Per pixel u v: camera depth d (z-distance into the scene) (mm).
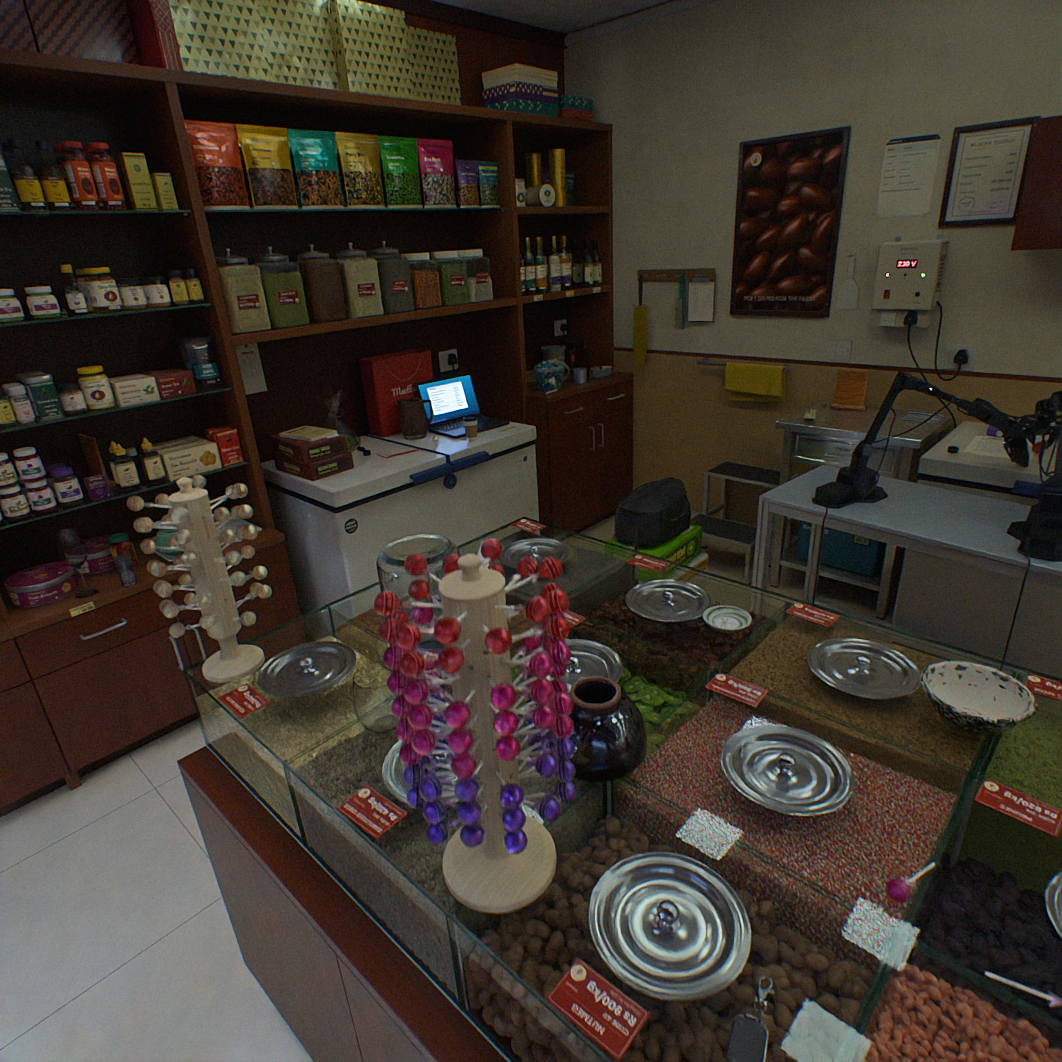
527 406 3663
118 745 2392
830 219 3066
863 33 2769
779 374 3389
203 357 2451
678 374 3871
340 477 2673
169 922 1842
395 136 3085
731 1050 656
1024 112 2513
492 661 731
